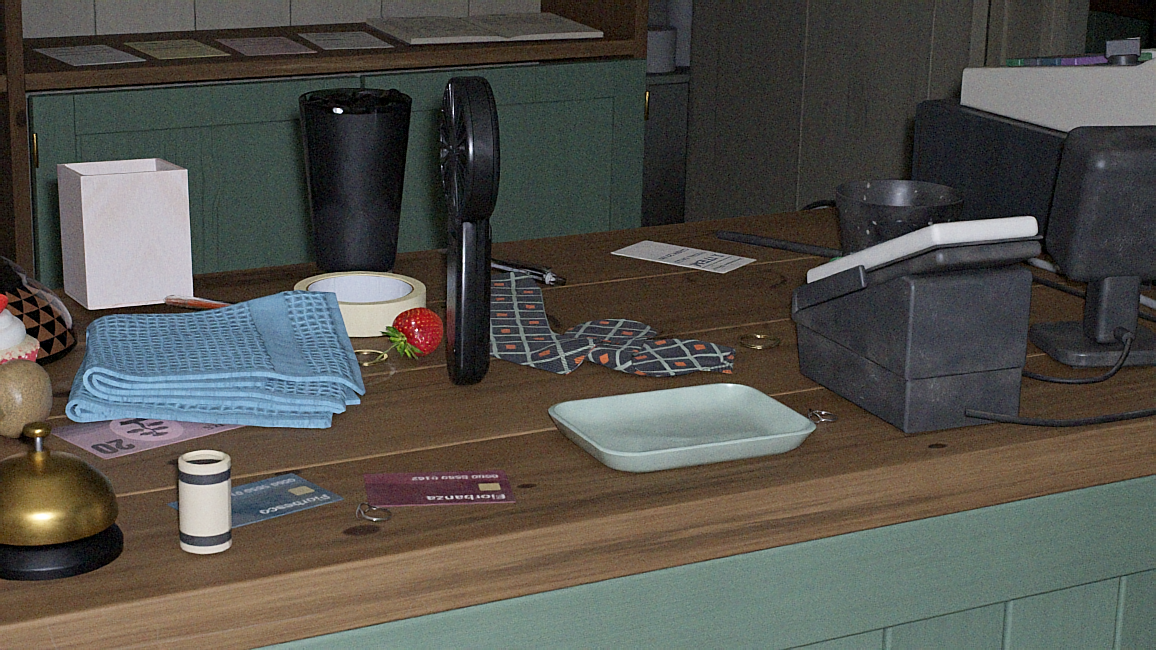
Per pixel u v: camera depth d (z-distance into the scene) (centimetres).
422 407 144.1
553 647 126.0
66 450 134.2
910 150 430.0
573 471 132.9
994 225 138.3
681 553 128.8
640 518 126.7
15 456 117.6
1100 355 156.0
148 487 128.3
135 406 138.9
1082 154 153.0
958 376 141.4
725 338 161.8
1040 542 143.2
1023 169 190.9
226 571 116.3
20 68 276.0
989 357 142.1
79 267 163.5
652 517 127.1
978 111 197.4
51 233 281.0
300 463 133.0
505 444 137.4
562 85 312.6
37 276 282.9
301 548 119.7
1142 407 148.3
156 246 163.6
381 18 325.6
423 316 153.5
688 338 161.6
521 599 124.1
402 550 119.8
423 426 140.4
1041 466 141.5
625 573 127.1
